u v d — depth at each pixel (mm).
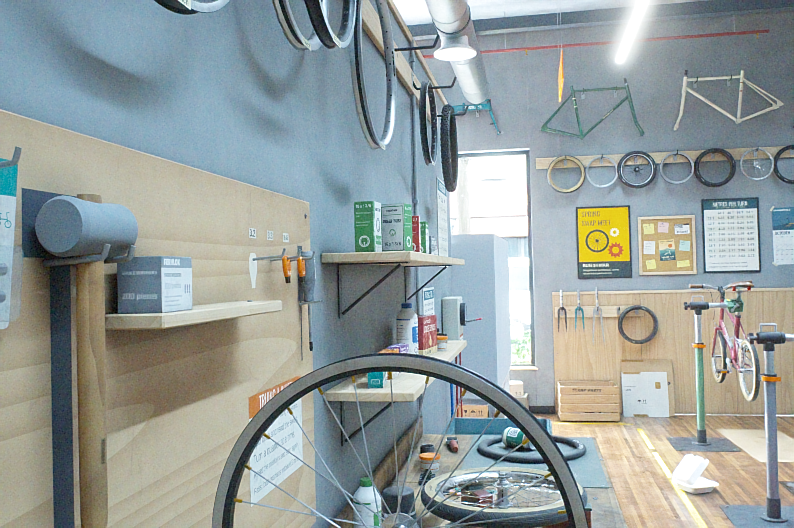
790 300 7194
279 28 1385
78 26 765
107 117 814
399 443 2362
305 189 1517
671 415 7281
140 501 829
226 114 1134
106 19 817
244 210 1153
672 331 7393
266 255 1242
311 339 1408
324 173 1659
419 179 3039
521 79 7728
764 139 7275
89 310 680
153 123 914
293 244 1383
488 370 4155
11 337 632
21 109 676
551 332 7621
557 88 7657
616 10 5797
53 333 687
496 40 7784
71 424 710
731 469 5323
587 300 7552
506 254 5217
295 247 1394
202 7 868
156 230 882
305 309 1443
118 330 796
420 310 2843
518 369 7659
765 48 7288
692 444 6091
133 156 835
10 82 662
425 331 2233
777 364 7205
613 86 7553
